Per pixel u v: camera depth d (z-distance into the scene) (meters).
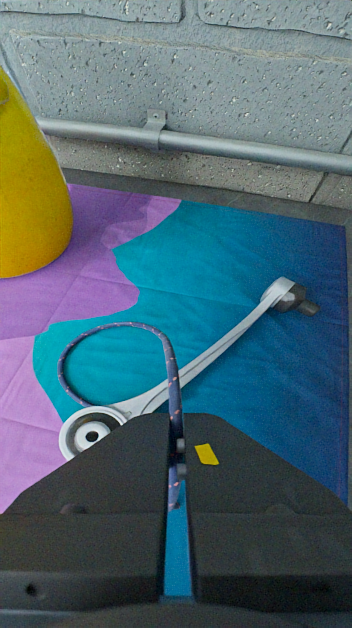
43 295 0.291
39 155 0.215
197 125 0.329
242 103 0.296
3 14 0.267
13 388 0.239
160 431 0.101
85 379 0.244
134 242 0.334
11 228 0.227
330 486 0.204
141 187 0.394
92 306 0.285
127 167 0.409
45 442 0.216
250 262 0.321
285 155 0.314
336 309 0.289
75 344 0.260
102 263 0.315
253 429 0.225
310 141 0.317
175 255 0.324
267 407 0.234
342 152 0.323
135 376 0.247
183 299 0.291
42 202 0.234
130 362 0.254
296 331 0.274
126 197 0.380
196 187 0.396
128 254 0.323
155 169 0.402
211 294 0.295
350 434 0.224
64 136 0.353
